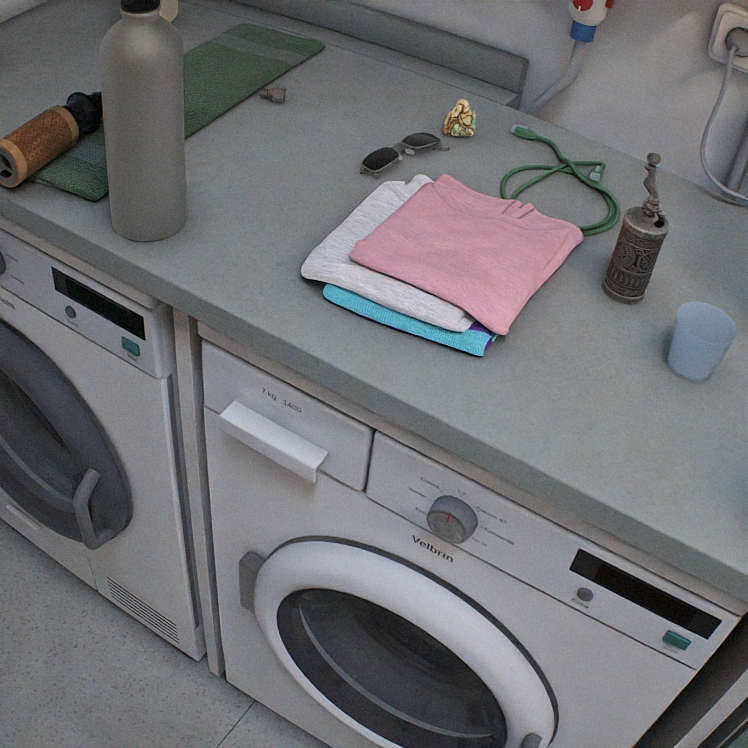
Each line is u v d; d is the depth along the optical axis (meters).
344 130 1.089
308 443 0.917
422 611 0.929
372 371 0.794
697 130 1.120
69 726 1.402
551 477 0.731
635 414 0.790
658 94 1.120
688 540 0.694
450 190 0.988
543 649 0.925
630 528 0.715
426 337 0.823
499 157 1.081
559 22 1.134
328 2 1.282
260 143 1.049
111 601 1.593
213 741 1.424
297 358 0.816
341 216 0.956
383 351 0.814
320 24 1.314
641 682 0.870
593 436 0.766
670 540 0.699
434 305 0.812
